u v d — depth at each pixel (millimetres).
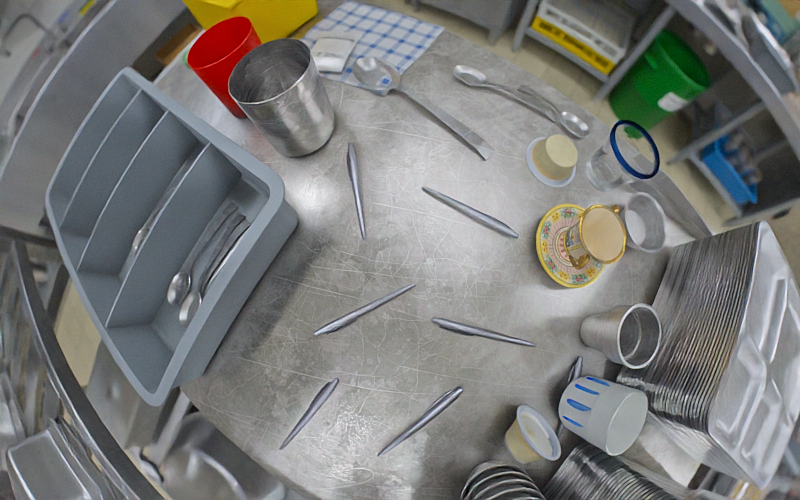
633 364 248
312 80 287
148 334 324
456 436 324
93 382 466
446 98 403
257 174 280
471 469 315
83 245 326
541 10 1106
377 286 358
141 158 310
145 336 315
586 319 337
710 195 1281
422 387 336
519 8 1262
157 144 324
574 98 1389
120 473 180
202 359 315
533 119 395
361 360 343
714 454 175
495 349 342
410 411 331
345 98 406
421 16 1511
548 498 268
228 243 353
